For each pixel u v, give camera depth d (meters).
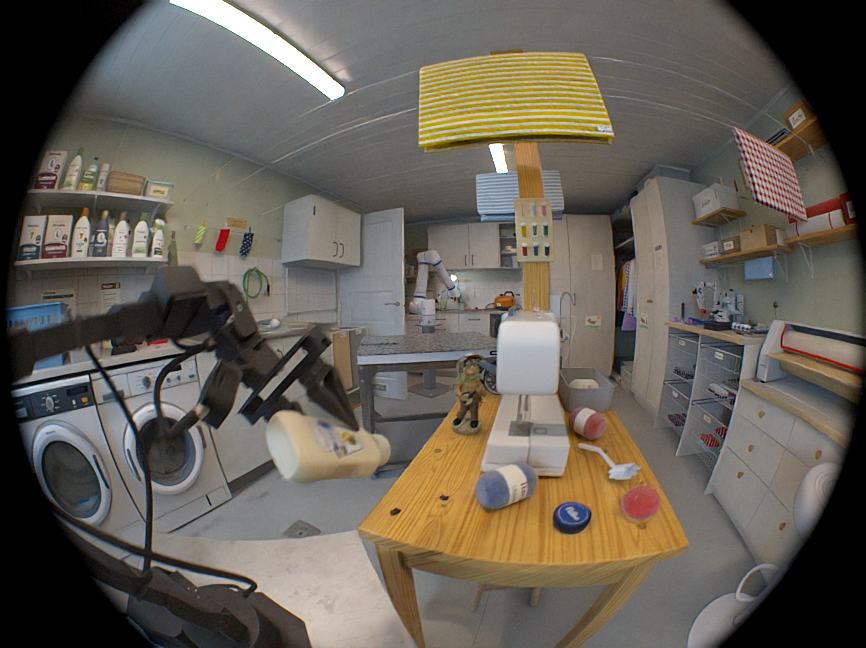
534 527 0.310
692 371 1.347
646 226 1.949
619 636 0.275
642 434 1.664
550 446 0.420
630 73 0.770
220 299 0.228
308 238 2.047
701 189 1.397
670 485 0.994
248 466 1.185
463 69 0.560
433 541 0.300
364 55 0.885
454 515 0.357
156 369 0.745
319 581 0.268
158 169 0.910
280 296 2.185
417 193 3.021
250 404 0.269
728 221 1.065
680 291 1.592
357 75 1.036
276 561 0.285
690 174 1.554
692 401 1.200
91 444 0.321
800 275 0.463
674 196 1.518
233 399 0.171
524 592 0.632
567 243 3.082
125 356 0.581
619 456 0.450
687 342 1.577
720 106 0.601
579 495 0.363
